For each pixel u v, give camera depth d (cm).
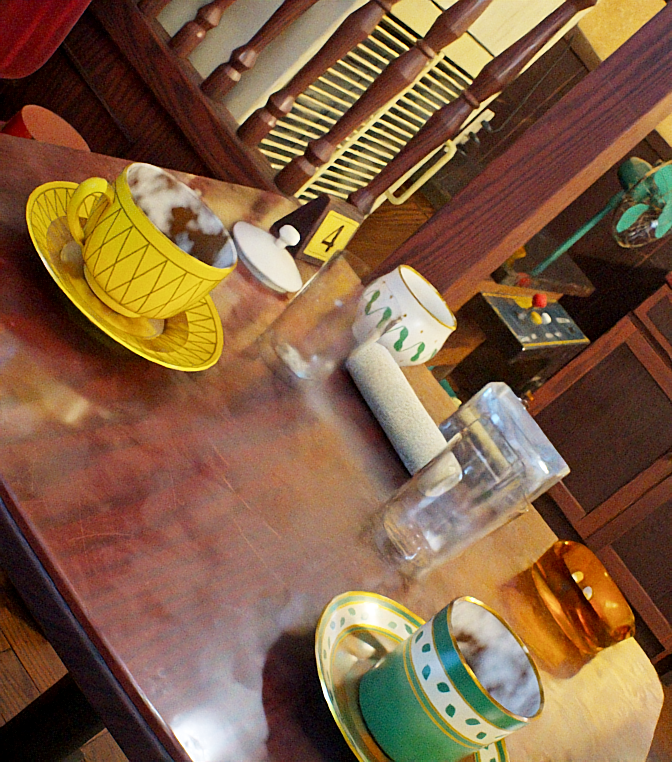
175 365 52.7
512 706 47.1
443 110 98.9
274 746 40.5
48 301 51.0
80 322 52.1
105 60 116.0
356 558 57.8
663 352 280.2
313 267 87.7
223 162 107.8
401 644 46.8
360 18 102.2
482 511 78.7
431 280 97.7
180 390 55.5
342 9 114.4
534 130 93.1
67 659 38.2
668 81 87.8
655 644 282.9
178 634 41.1
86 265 52.7
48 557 38.4
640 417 282.0
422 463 70.8
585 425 288.6
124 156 114.9
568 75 278.2
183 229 58.3
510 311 190.6
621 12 263.1
